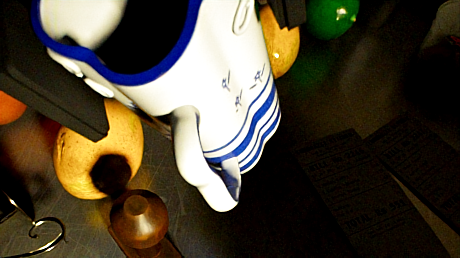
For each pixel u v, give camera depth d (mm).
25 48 82
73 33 97
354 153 271
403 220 246
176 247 224
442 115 303
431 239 241
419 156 276
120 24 109
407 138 285
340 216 243
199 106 94
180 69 77
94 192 202
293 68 314
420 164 272
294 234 236
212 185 98
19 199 229
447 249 242
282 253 229
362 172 262
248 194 247
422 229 244
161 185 244
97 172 193
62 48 82
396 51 339
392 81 318
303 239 235
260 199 246
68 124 96
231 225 235
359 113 295
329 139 277
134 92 82
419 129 291
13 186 233
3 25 78
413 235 241
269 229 236
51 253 214
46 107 87
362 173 262
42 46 89
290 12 81
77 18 98
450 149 283
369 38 344
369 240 237
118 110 205
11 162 241
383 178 261
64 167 191
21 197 230
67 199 232
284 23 85
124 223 148
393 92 311
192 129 86
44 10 87
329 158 267
